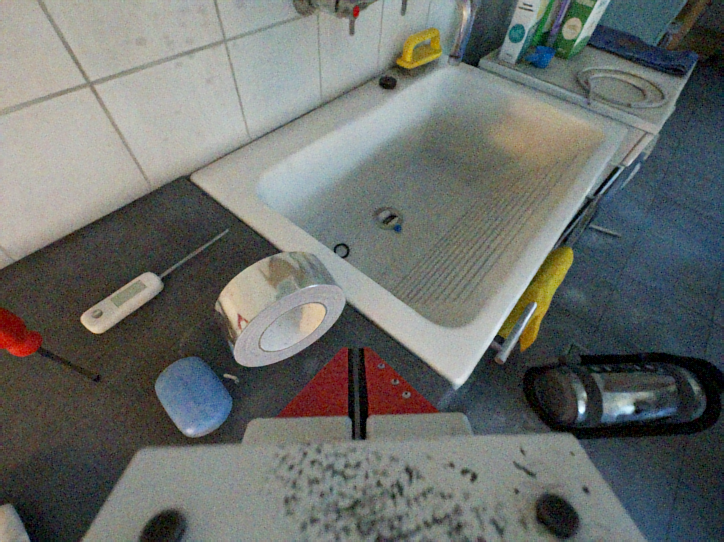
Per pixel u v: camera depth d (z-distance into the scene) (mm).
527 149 881
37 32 350
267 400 367
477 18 1065
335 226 865
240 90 567
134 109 460
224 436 344
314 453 62
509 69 973
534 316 590
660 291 1600
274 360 377
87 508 303
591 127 762
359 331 422
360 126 728
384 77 798
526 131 856
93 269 451
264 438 80
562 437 65
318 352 403
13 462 320
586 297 1552
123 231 493
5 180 397
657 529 1049
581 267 1657
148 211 519
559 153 811
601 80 961
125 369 377
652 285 1618
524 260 508
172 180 563
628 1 2005
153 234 493
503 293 470
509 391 1274
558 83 933
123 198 517
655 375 1072
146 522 52
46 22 351
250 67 558
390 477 58
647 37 2045
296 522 52
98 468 321
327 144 674
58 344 389
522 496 55
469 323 442
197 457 61
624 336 1444
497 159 950
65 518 298
